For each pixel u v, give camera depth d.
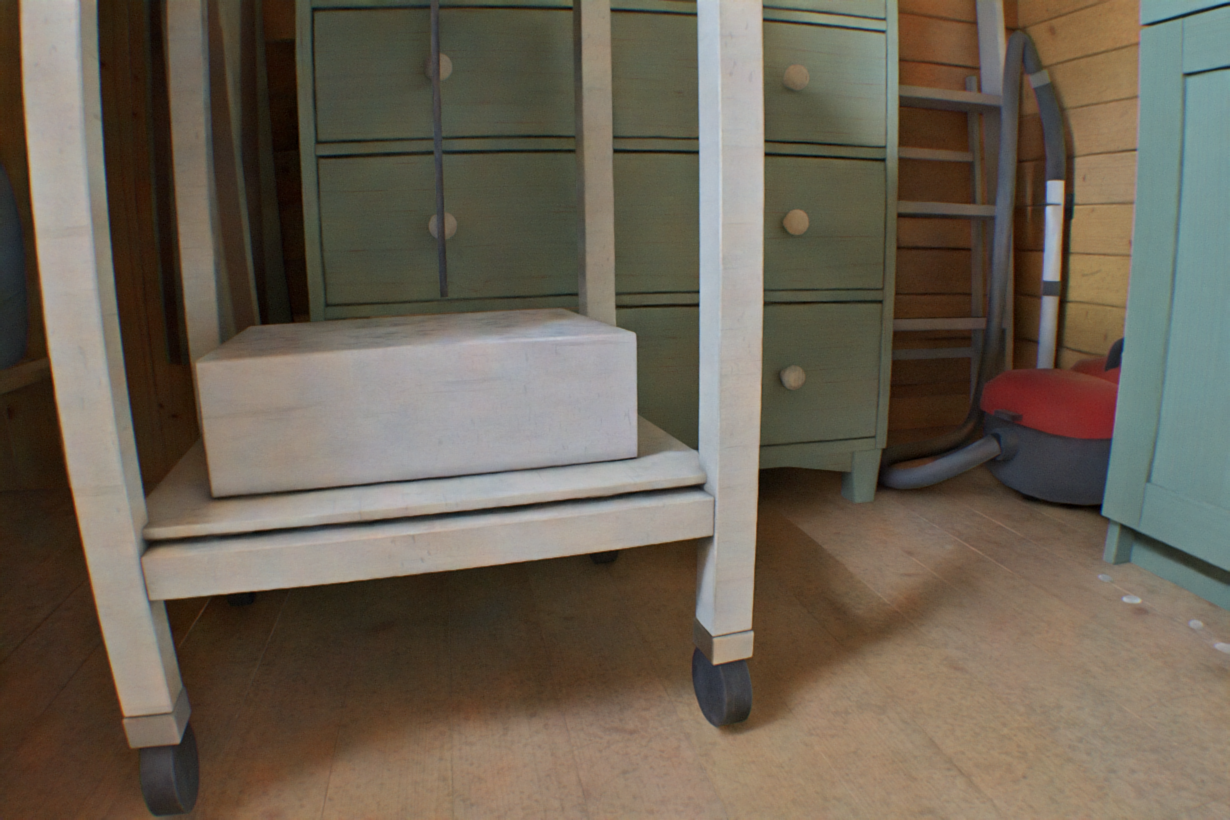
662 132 0.946
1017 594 0.808
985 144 1.427
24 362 1.138
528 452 0.578
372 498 0.520
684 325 1.006
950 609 0.784
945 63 1.423
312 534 0.490
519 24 0.883
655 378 1.014
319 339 0.593
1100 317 1.311
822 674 0.677
